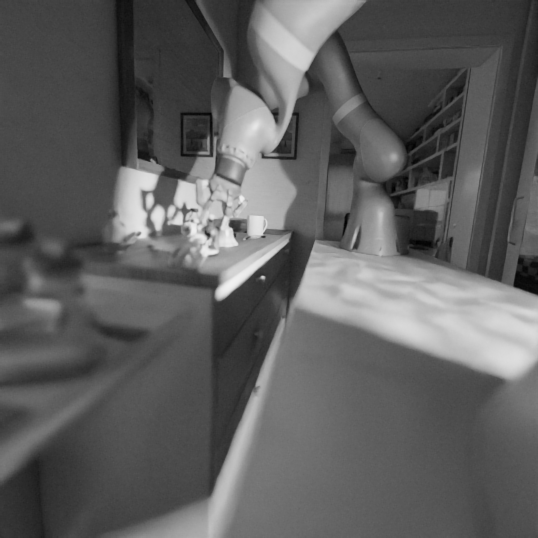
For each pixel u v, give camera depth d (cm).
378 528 8.4
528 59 108.7
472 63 124.3
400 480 10.0
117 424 41.8
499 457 9.2
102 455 43.2
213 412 39.6
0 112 37.4
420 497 9.4
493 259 120.7
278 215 137.5
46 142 43.8
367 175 74.7
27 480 44.7
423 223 318.6
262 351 76.8
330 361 17.8
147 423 40.8
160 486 42.0
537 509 7.1
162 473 41.6
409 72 279.6
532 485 7.5
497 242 119.5
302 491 9.4
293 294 141.8
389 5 116.7
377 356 18.9
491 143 115.9
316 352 18.9
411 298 33.4
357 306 29.2
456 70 271.1
